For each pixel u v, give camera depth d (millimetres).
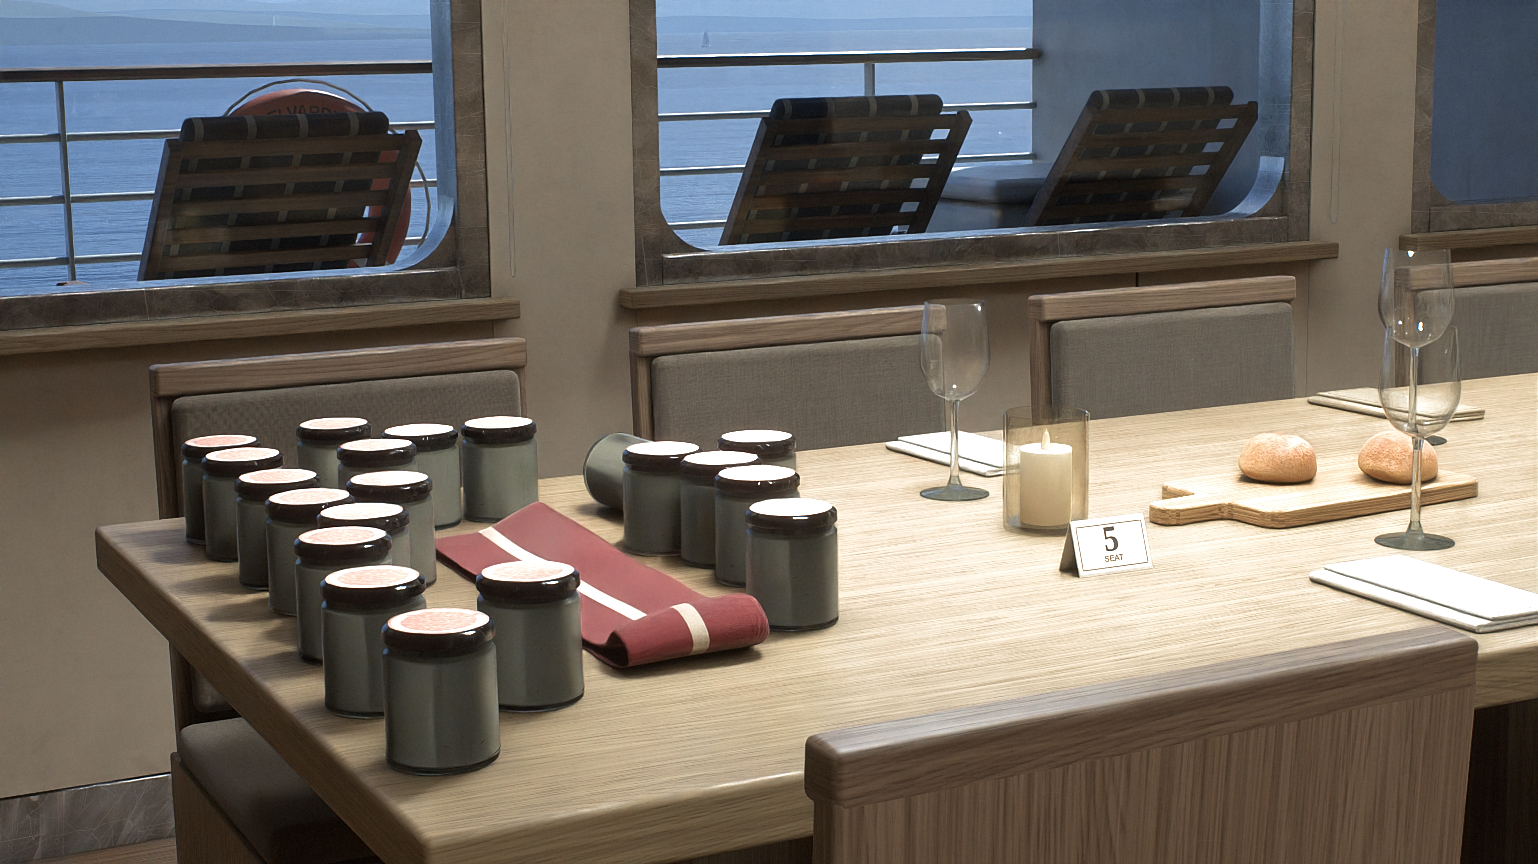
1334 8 4321
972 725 1171
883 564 2014
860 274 3908
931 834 1165
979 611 1848
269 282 3487
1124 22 8520
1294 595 1884
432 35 3638
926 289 4008
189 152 5215
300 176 5422
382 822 1418
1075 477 2388
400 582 1582
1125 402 3055
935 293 4017
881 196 6325
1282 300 3190
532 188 3652
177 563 2058
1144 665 1685
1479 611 1777
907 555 2047
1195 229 4255
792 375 2814
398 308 3530
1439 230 4523
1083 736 1199
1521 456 2466
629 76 3698
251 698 1700
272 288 3491
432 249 3621
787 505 1819
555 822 1381
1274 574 1956
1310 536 2098
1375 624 1790
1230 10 7965
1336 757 1289
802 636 1780
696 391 2757
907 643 1755
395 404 2586
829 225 6344
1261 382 3161
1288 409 2786
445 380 2613
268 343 3496
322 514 1810
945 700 1605
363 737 1541
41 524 3383
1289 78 4311
